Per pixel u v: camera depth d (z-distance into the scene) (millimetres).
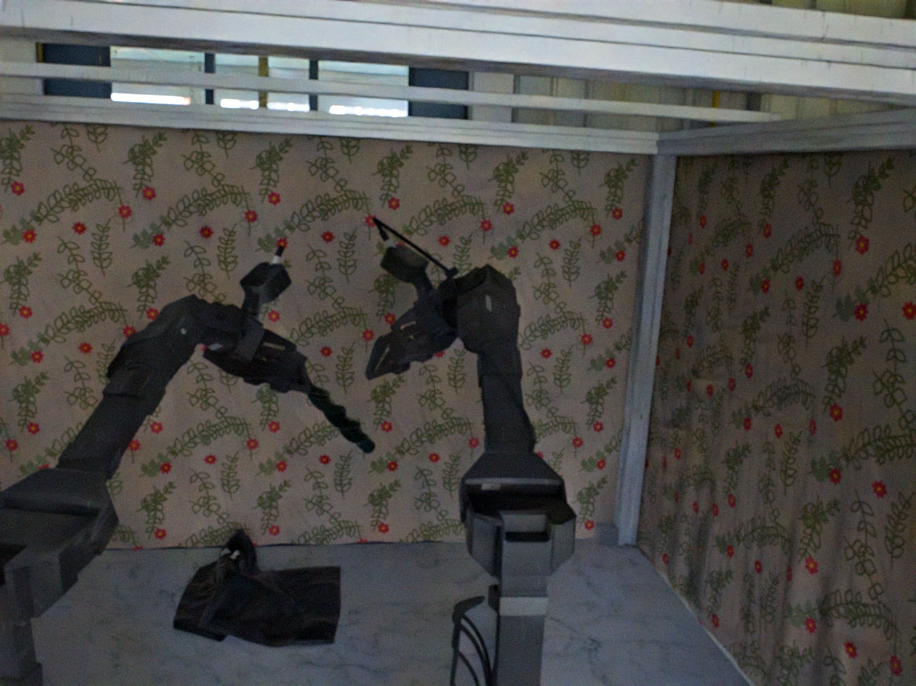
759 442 1198
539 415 1598
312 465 1538
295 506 1556
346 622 1304
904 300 896
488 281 903
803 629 1077
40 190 1355
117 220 1384
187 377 1462
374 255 1473
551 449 1620
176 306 849
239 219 1417
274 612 1283
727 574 1280
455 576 1473
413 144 1435
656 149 1464
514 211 1492
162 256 1413
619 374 1604
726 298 1300
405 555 1544
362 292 1484
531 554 687
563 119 1696
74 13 353
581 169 1499
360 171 1434
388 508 1587
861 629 964
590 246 1533
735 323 1262
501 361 852
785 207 1135
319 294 1468
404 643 1255
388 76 6256
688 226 1444
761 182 1192
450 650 1242
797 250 1105
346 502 1568
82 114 1296
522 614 692
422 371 1532
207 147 1385
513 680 705
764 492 1178
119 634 1236
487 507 711
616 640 1292
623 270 1554
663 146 1441
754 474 1210
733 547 1264
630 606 1398
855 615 974
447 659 1219
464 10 387
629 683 1181
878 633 935
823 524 1039
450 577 1468
